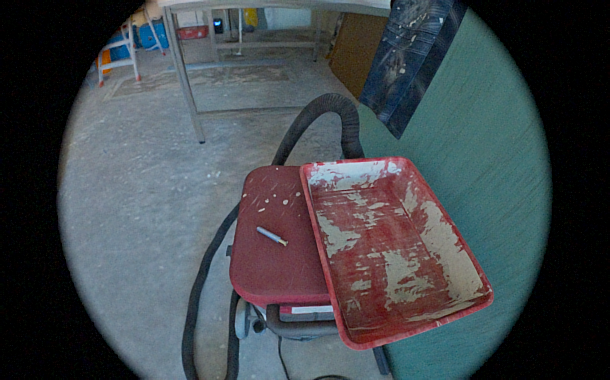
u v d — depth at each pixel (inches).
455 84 16.38
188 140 57.01
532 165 11.36
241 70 90.53
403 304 13.79
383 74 24.58
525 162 11.83
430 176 20.06
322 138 61.78
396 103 23.11
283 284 14.33
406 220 18.32
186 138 57.52
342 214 18.23
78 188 43.60
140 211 41.50
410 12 19.17
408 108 21.87
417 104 20.68
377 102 26.50
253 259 15.29
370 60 70.85
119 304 29.92
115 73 87.70
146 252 36.17
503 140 13.20
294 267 15.15
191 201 44.20
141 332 27.95
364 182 20.01
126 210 41.31
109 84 79.73
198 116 50.33
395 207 19.11
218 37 125.95
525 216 12.01
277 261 15.33
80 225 37.71
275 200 18.86
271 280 14.44
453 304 12.71
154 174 48.24
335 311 10.70
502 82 12.54
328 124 66.77
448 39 16.06
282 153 25.60
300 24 146.74
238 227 16.95
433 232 16.07
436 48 17.40
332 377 26.75
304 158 55.57
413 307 13.68
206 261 34.23
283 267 15.09
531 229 11.57
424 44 18.06
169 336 28.30
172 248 37.22
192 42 117.96
